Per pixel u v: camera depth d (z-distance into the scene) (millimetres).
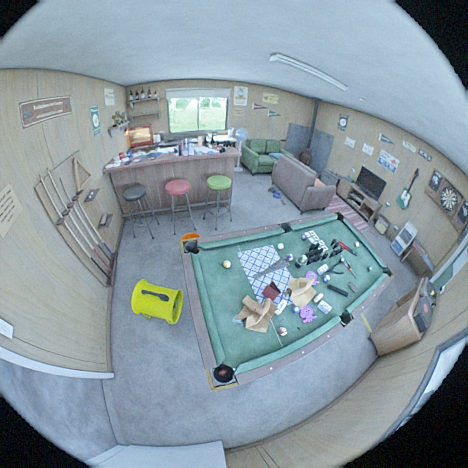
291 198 3010
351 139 2941
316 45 539
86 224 1305
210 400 783
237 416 634
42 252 640
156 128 3352
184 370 1020
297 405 634
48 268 667
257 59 1233
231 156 2198
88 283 1144
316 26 312
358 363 787
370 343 920
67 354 489
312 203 2652
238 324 776
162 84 2688
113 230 2034
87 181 1376
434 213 1045
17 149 383
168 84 2727
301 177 2609
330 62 729
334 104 3025
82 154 1264
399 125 1377
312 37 452
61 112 762
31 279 474
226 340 702
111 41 484
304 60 917
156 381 887
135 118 3030
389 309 1164
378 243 2205
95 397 533
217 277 1019
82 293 999
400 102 597
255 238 1245
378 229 2462
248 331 741
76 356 562
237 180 3785
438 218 942
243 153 4203
